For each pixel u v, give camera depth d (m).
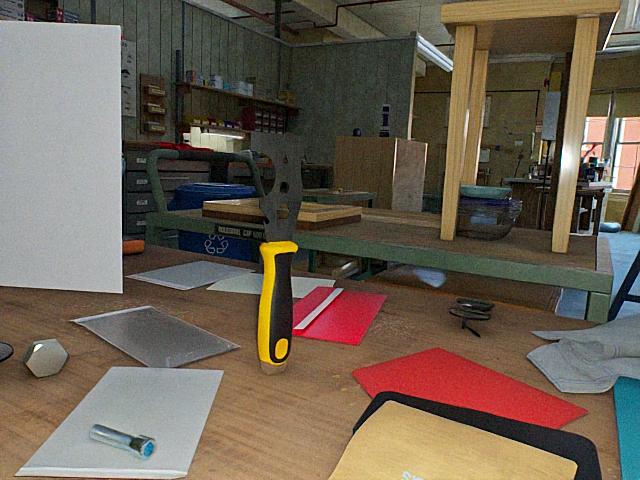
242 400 0.402
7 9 3.000
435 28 8.176
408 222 1.266
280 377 0.448
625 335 0.571
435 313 0.672
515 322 0.650
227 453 0.329
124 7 4.169
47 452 0.319
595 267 0.825
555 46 1.082
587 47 0.878
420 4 7.015
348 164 3.871
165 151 1.322
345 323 0.602
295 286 0.775
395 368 0.477
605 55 9.243
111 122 0.651
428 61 10.729
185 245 3.197
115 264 0.679
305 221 1.059
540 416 0.396
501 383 0.453
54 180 0.665
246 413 0.382
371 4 6.772
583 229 7.070
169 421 0.364
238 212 1.143
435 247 0.923
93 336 0.523
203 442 0.340
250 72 5.722
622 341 0.518
